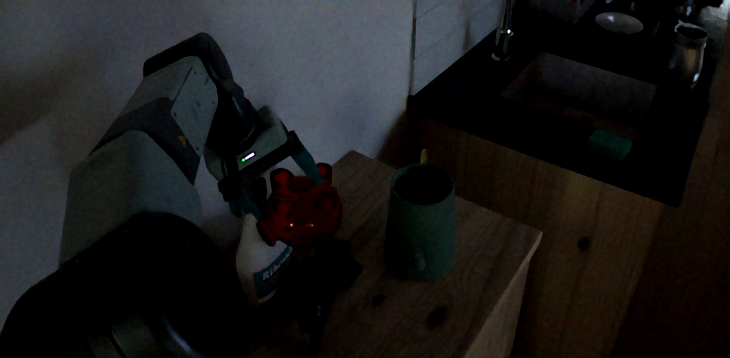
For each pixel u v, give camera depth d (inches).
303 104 38.76
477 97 53.33
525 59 61.42
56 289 9.59
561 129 49.68
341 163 44.03
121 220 11.19
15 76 20.28
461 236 38.21
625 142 46.85
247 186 21.72
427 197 37.02
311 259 34.87
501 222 39.78
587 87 64.77
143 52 26.00
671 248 82.22
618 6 76.67
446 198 32.91
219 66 21.79
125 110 16.52
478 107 51.81
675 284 75.68
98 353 8.83
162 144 14.21
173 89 17.12
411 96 52.48
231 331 10.80
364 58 44.38
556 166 47.68
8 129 20.39
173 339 9.15
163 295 9.59
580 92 65.40
